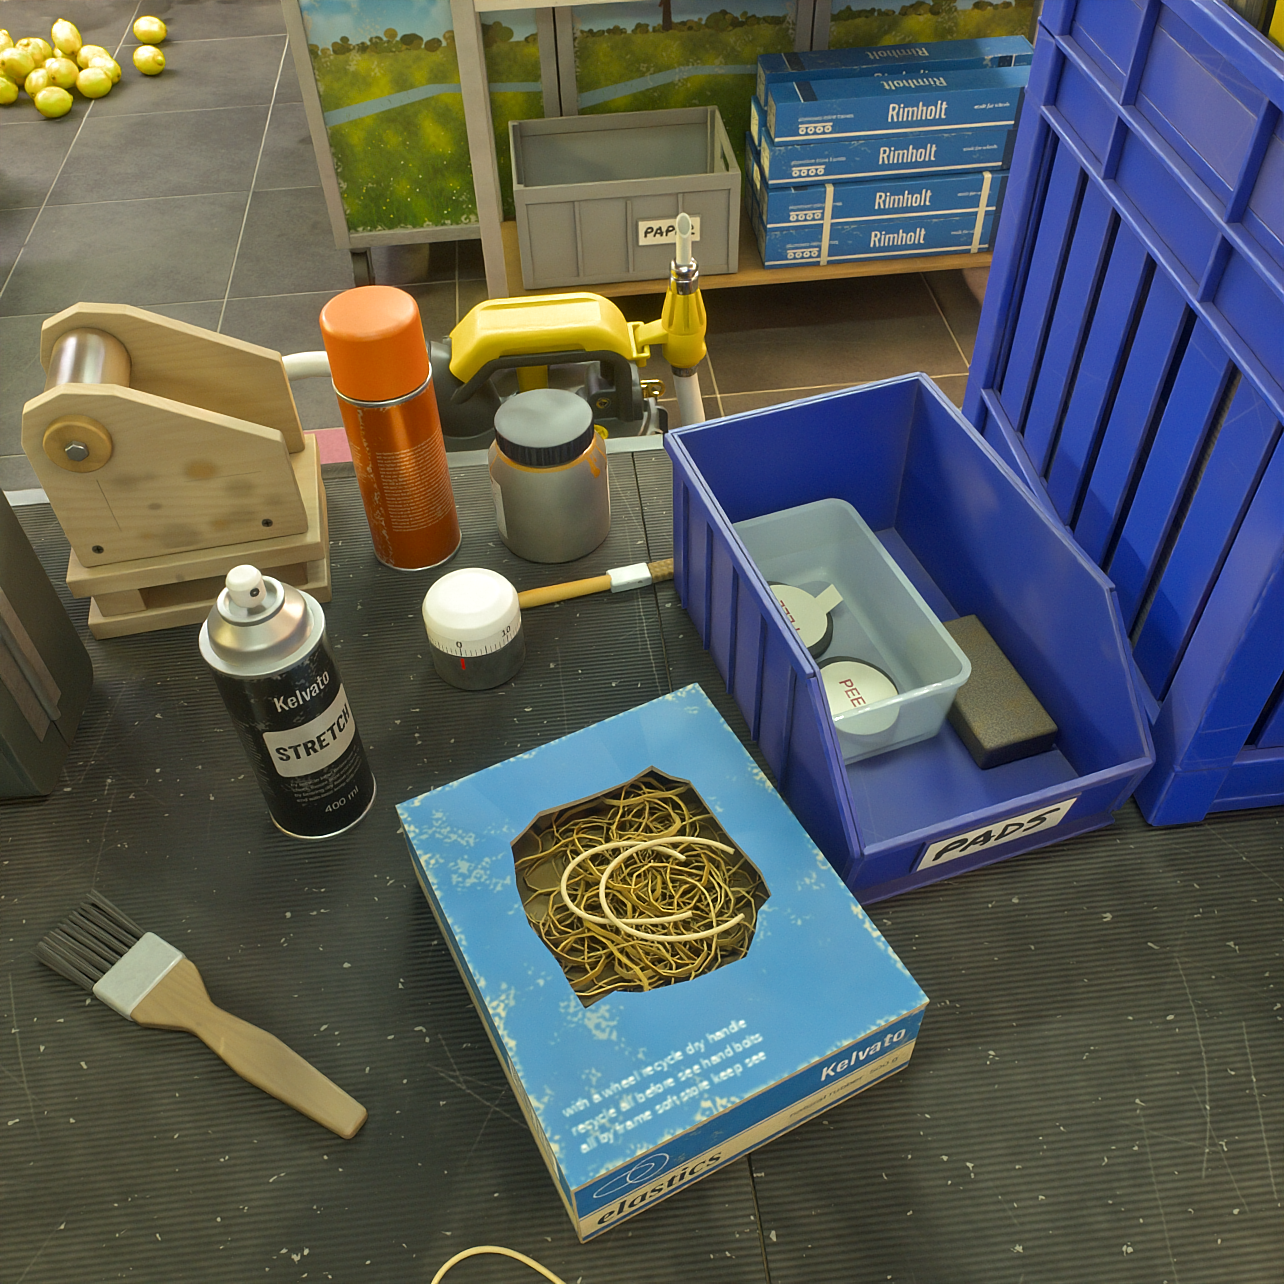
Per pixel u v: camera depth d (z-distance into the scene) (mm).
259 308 2602
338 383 776
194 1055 636
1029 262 864
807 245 2265
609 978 601
